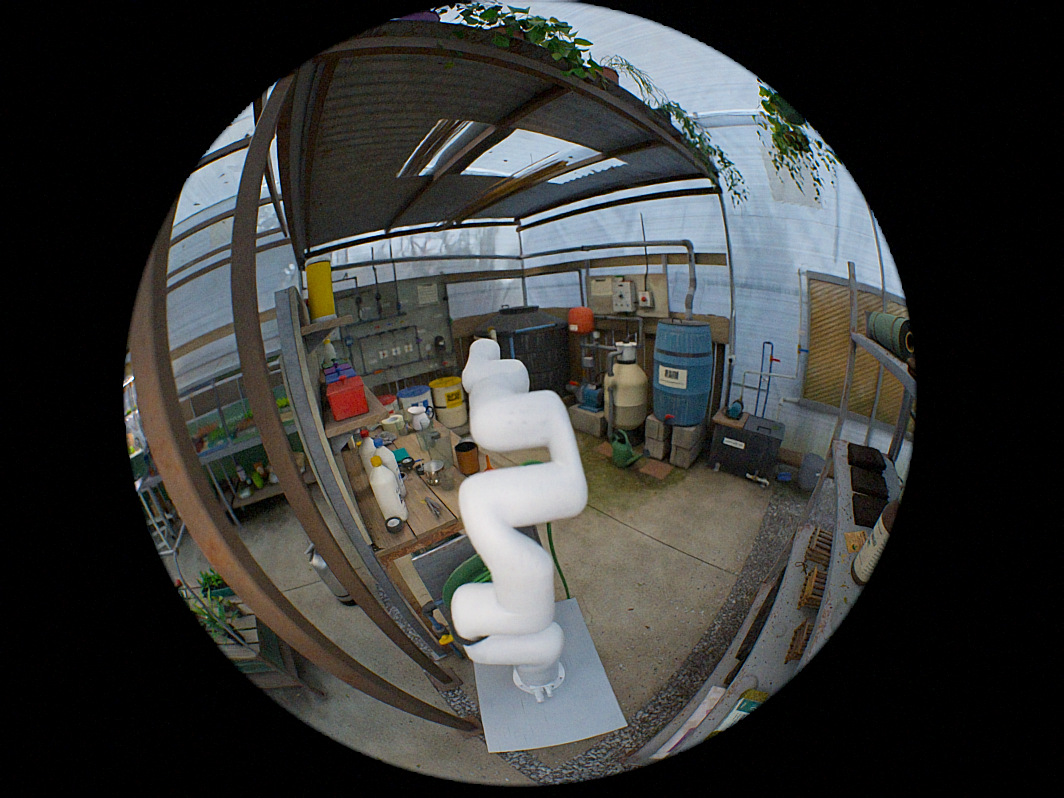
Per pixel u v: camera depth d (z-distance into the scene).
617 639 1.022
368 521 0.872
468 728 0.535
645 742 0.371
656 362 2.342
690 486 2.076
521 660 0.345
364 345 2.974
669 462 2.456
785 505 1.503
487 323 3.336
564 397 3.445
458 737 0.510
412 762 0.287
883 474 0.321
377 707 0.593
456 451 1.120
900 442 0.302
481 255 3.592
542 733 0.294
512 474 0.390
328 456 0.618
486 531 0.329
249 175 0.239
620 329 3.174
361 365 2.997
